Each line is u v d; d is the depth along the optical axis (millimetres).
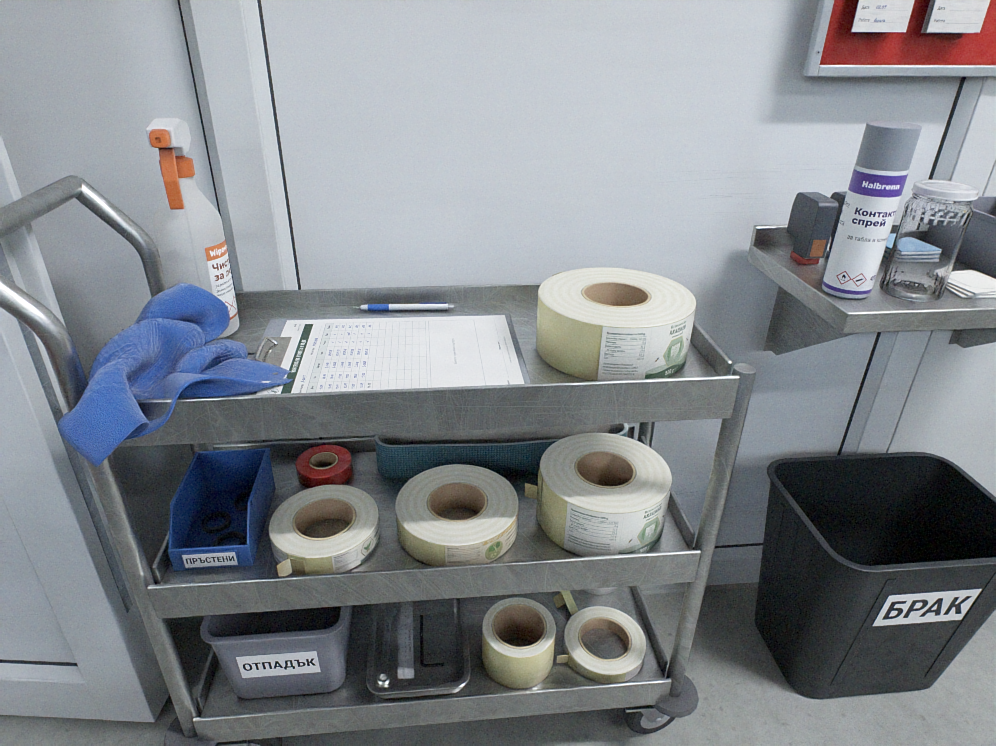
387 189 954
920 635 1085
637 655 1015
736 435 771
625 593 1154
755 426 1231
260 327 882
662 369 757
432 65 880
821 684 1146
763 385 1187
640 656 1014
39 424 820
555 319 760
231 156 890
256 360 763
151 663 1097
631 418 735
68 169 900
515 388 701
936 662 1136
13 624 1040
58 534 908
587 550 864
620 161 966
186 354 715
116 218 836
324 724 947
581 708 987
